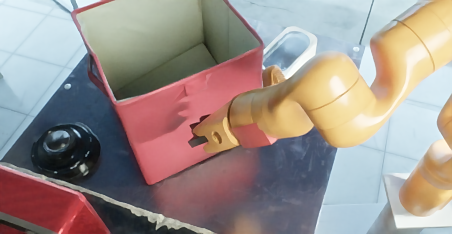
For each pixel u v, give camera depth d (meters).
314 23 2.254
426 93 1.949
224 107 0.638
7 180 0.314
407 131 1.829
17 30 2.298
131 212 0.598
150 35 0.924
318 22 2.257
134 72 0.986
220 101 0.773
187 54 1.014
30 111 1.963
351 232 1.561
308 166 0.898
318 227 1.576
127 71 0.970
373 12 2.290
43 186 0.310
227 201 0.856
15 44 2.233
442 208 0.961
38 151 0.902
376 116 0.416
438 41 0.400
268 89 0.515
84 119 0.991
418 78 0.414
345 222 1.584
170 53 0.997
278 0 2.376
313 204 0.847
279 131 0.501
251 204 0.851
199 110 0.762
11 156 0.937
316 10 2.315
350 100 0.409
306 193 0.861
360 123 0.415
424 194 0.889
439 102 1.916
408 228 0.955
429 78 2.001
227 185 0.878
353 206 1.621
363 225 1.575
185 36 0.979
